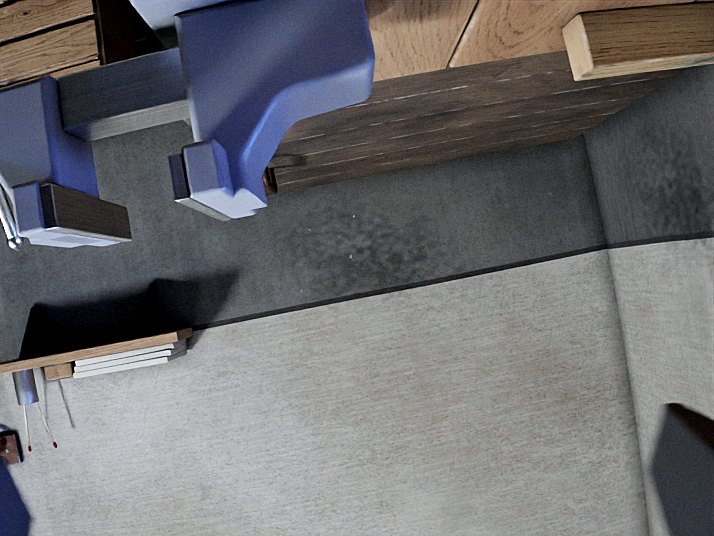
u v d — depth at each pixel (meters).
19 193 0.378
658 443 0.075
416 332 1.626
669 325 1.348
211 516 1.622
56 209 0.380
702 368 1.226
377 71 0.691
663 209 1.282
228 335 1.627
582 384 1.624
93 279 1.628
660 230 1.314
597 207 1.628
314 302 1.627
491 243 1.628
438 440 1.623
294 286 1.627
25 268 1.629
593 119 1.366
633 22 0.603
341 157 1.282
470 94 0.958
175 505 1.623
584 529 1.620
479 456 1.623
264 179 1.122
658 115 1.219
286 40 0.410
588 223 1.628
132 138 1.632
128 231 0.514
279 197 1.630
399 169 1.594
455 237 1.628
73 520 1.622
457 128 1.207
